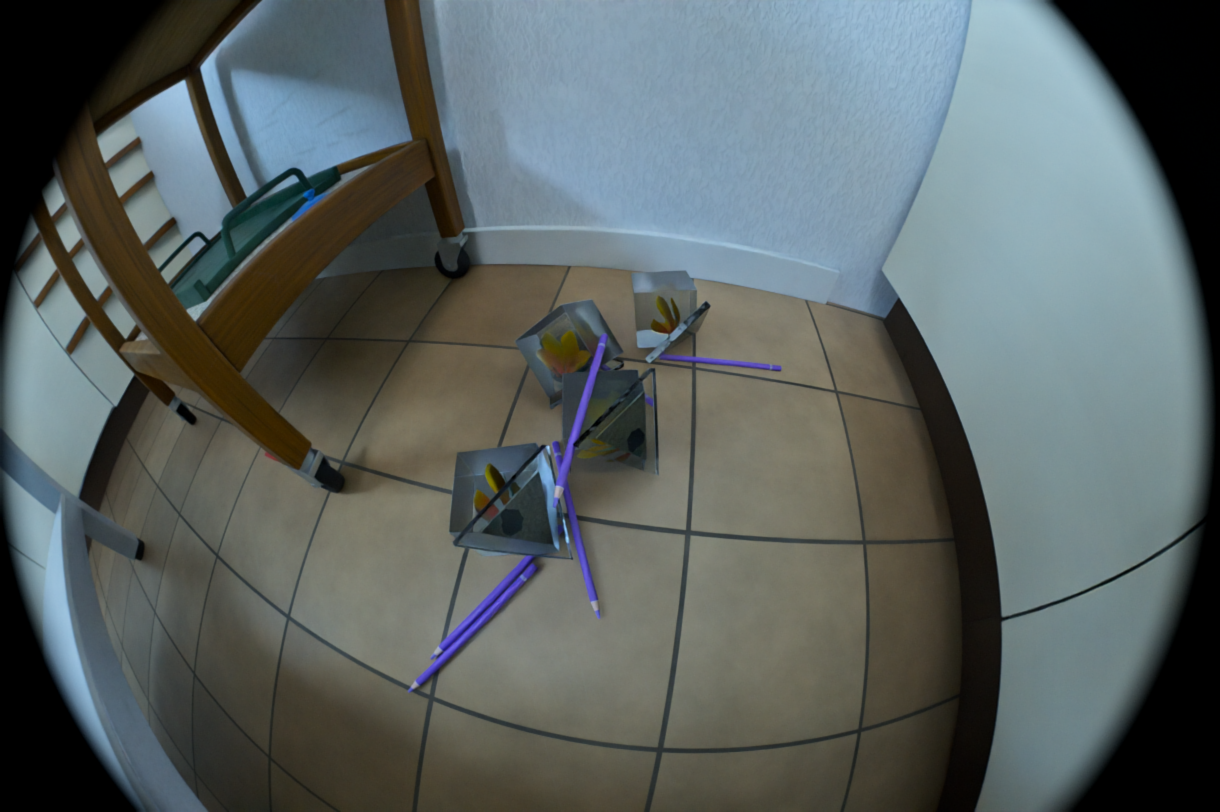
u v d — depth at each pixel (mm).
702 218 438
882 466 331
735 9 181
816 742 180
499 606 260
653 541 299
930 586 245
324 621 238
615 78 287
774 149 325
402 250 528
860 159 292
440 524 305
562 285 503
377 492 321
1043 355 129
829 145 294
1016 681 81
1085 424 82
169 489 288
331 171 300
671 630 255
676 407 378
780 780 164
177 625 170
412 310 486
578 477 334
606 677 233
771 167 347
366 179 250
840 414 372
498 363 417
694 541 298
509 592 266
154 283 73
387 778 157
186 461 324
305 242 205
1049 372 123
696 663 237
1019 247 137
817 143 298
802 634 242
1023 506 143
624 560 290
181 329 105
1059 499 102
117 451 300
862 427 361
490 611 256
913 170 268
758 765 177
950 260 246
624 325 451
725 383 397
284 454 219
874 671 209
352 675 212
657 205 434
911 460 332
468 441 356
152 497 271
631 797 169
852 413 373
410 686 217
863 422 365
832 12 141
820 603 256
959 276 235
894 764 141
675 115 318
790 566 279
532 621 259
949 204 224
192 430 361
